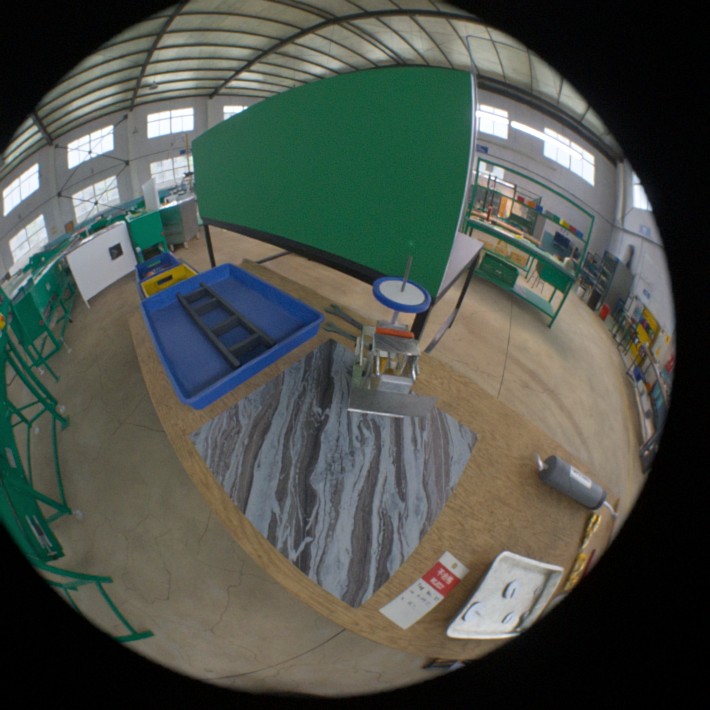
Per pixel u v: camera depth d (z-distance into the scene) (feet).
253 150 2.614
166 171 34.925
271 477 0.942
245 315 1.886
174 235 10.186
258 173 2.824
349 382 1.385
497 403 1.210
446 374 1.429
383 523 0.762
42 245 18.648
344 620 0.384
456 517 0.723
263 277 2.423
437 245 1.704
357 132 1.560
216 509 0.795
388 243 2.065
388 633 0.282
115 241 6.989
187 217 10.305
